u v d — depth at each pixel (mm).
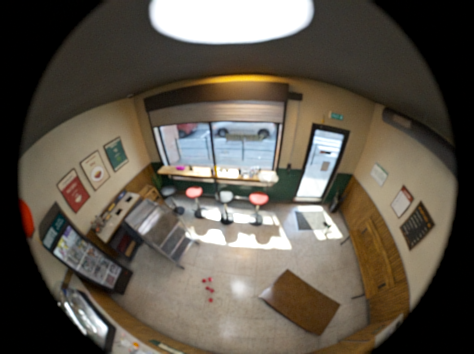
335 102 1694
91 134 1244
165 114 2249
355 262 1615
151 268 1797
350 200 2443
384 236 1133
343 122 1861
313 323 752
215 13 181
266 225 2763
